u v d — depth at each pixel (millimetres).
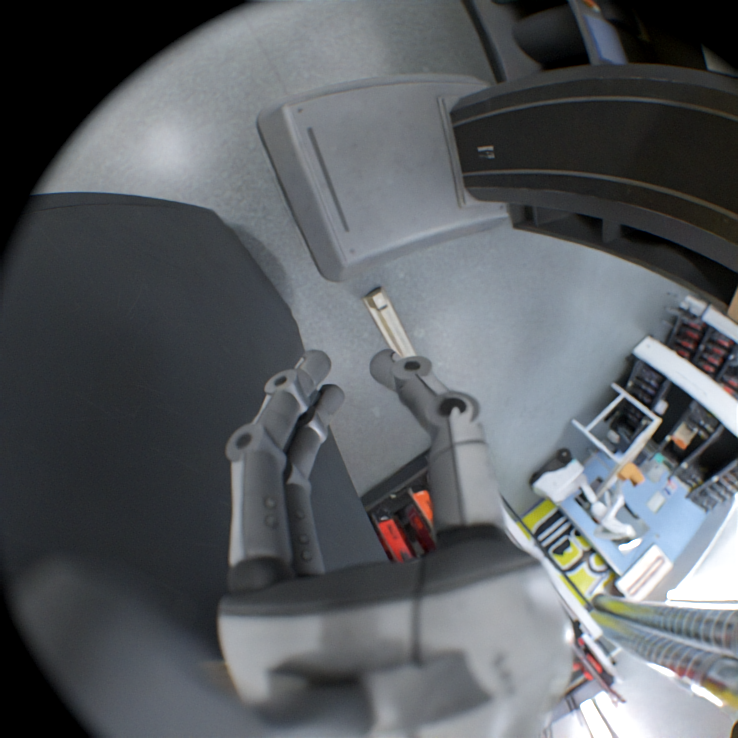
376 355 128
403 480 1464
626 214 244
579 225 727
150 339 93
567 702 1250
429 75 242
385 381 125
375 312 852
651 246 556
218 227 324
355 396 1047
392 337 949
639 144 139
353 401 1058
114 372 61
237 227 450
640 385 2399
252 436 81
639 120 110
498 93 206
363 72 262
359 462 1323
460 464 79
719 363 2324
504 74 310
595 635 838
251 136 290
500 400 1626
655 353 2253
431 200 461
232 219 427
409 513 1692
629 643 1499
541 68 285
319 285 692
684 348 2799
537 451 2637
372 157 340
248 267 427
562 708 1266
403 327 951
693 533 3117
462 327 1094
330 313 772
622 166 183
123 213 64
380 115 275
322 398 129
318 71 214
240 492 68
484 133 297
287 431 96
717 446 1959
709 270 436
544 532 4450
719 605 1207
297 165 298
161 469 73
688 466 2234
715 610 879
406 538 1574
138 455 63
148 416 77
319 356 117
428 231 514
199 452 103
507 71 297
